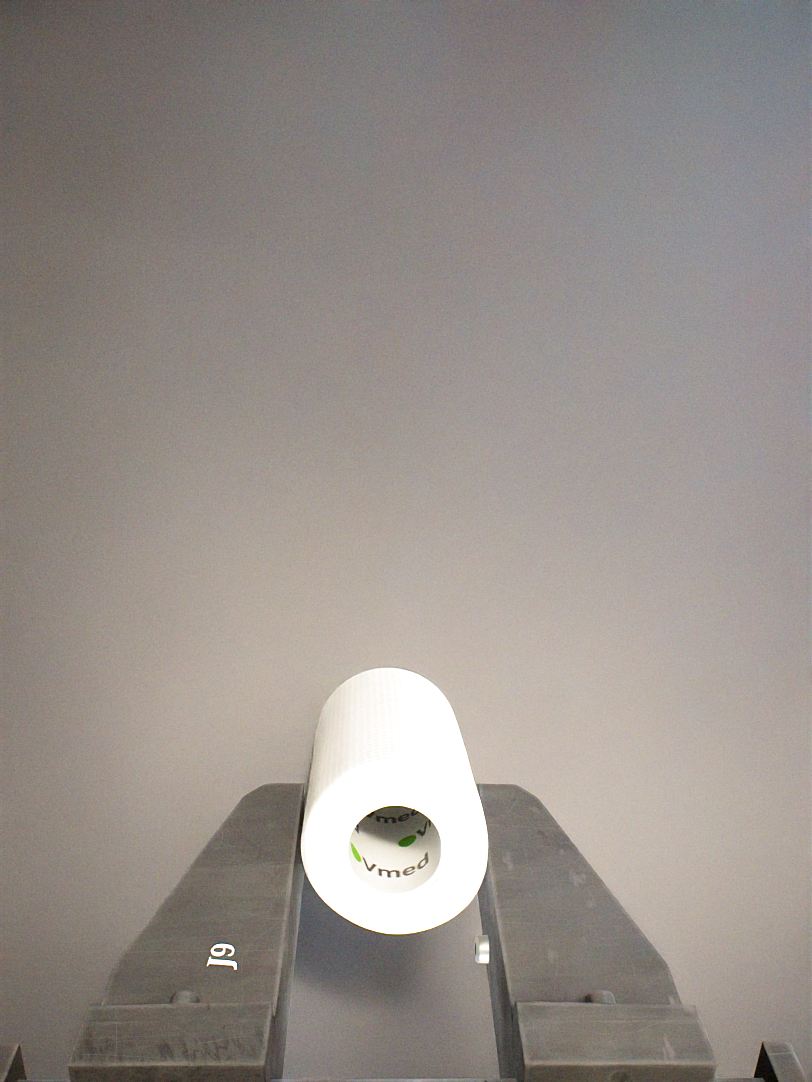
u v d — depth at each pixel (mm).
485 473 387
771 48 508
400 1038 301
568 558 375
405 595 363
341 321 413
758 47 508
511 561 372
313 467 382
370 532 372
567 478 390
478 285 427
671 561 378
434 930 315
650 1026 169
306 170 446
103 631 347
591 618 365
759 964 319
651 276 437
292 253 426
